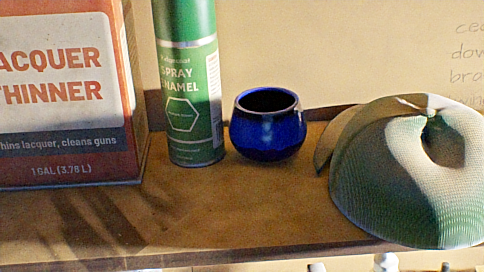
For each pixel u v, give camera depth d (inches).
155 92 29.88
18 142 25.55
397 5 28.43
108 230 23.83
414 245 21.75
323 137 28.65
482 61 29.90
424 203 21.28
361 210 22.63
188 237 23.21
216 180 26.56
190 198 25.47
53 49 23.75
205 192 25.80
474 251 35.27
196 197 25.51
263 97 28.84
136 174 26.44
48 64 24.02
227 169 27.30
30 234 23.85
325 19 28.59
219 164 27.70
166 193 25.87
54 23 23.28
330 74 29.86
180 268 34.88
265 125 26.28
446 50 29.56
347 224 23.44
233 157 28.18
